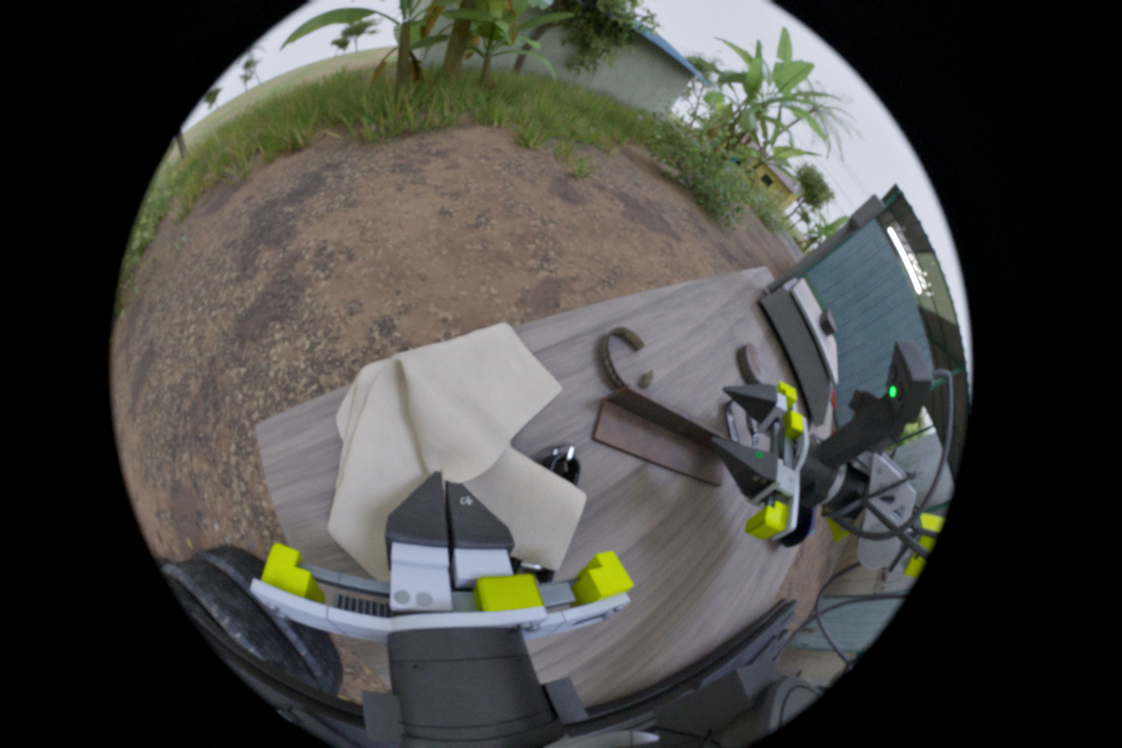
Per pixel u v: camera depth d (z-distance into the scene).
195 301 0.500
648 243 1.645
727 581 0.189
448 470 0.142
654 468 0.217
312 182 1.007
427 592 0.066
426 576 0.072
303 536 0.109
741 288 0.435
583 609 0.079
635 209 1.820
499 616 0.060
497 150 1.621
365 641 0.089
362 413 0.144
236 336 0.609
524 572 0.153
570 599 0.084
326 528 0.120
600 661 0.128
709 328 0.325
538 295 1.145
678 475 0.222
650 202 2.008
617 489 0.199
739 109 2.400
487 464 0.144
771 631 0.124
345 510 0.117
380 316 0.886
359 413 0.150
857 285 1.531
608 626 0.147
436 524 0.092
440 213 1.172
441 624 0.050
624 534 0.185
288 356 0.699
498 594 0.069
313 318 0.784
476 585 0.073
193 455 0.345
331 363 0.761
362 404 0.152
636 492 0.203
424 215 1.138
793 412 0.164
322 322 0.794
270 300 0.724
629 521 0.191
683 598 0.171
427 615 0.052
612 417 0.217
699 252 1.929
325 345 0.772
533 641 0.129
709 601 0.174
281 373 0.669
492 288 1.085
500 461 0.162
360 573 0.116
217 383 0.511
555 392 0.214
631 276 1.414
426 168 1.305
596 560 0.103
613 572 0.095
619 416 0.219
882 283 1.127
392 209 1.096
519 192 1.430
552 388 0.214
